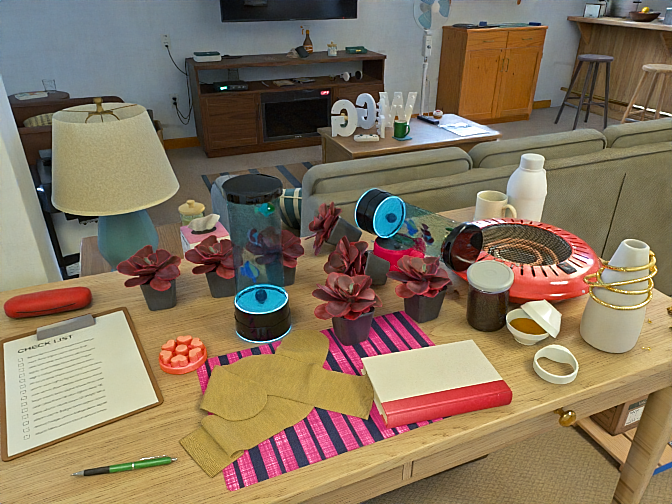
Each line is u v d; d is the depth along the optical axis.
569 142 1.796
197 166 4.096
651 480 1.593
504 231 1.246
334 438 0.779
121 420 0.811
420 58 5.028
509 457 1.663
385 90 5.036
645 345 0.979
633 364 0.932
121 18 3.929
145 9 3.963
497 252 1.175
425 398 0.814
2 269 1.152
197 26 4.152
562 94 5.911
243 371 0.904
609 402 1.004
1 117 1.063
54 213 2.578
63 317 1.049
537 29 5.030
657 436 1.134
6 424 0.800
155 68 4.170
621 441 1.675
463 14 4.997
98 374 0.895
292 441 0.774
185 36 4.150
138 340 0.979
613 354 0.955
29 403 0.836
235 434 0.779
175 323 1.032
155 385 0.874
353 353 0.952
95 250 1.612
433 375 0.860
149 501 0.688
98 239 1.387
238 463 0.739
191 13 4.095
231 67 3.973
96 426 0.796
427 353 0.910
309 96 4.342
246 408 0.825
